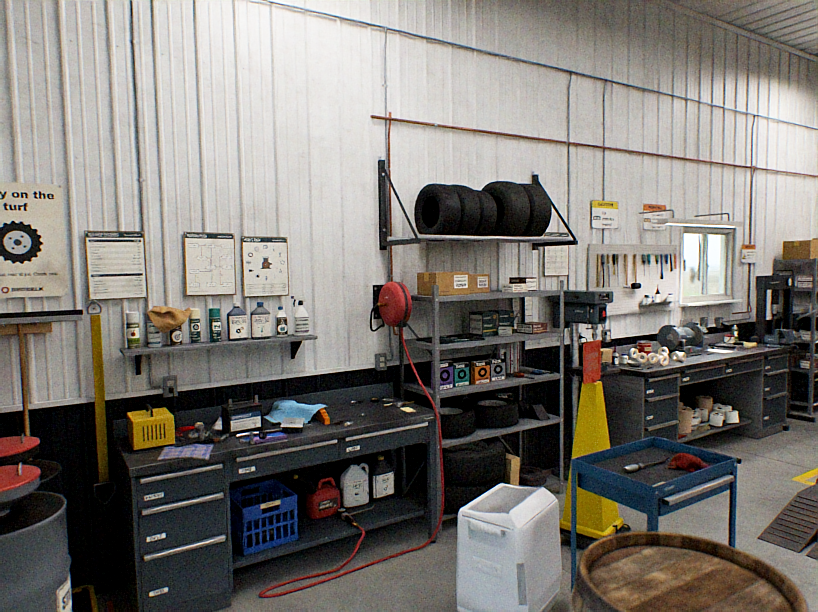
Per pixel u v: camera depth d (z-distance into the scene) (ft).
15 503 7.629
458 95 14.436
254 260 11.849
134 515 9.169
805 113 23.699
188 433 10.866
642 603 5.045
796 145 23.384
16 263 9.722
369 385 13.375
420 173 13.967
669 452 9.824
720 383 20.064
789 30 21.203
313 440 10.611
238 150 11.626
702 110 19.920
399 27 13.385
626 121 17.853
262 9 11.755
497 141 15.133
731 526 9.098
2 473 7.335
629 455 9.706
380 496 13.025
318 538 11.280
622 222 17.996
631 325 18.467
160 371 11.076
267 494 11.965
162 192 10.876
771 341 19.565
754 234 22.052
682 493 8.188
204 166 11.252
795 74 23.098
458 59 14.376
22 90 9.701
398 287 12.667
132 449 9.947
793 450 17.982
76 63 10.092
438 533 12.807
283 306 12.245
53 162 9.978
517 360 15.123
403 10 13.490
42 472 8.799
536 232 14.212
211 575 9.863
